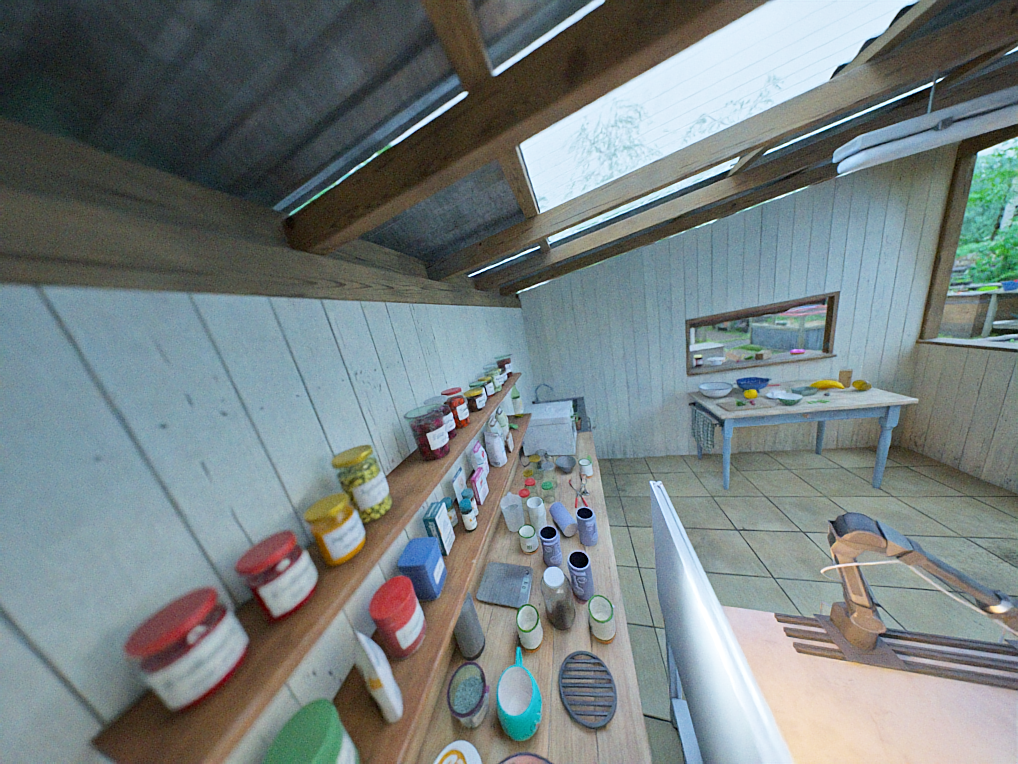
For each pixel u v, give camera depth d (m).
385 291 0.804
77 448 0.294
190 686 0.278
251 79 0.345
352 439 0.640
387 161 0.481
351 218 0.533
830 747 0.646
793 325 5.627
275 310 0.511
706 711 0.577
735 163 1.200
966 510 1.805
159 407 0.355
